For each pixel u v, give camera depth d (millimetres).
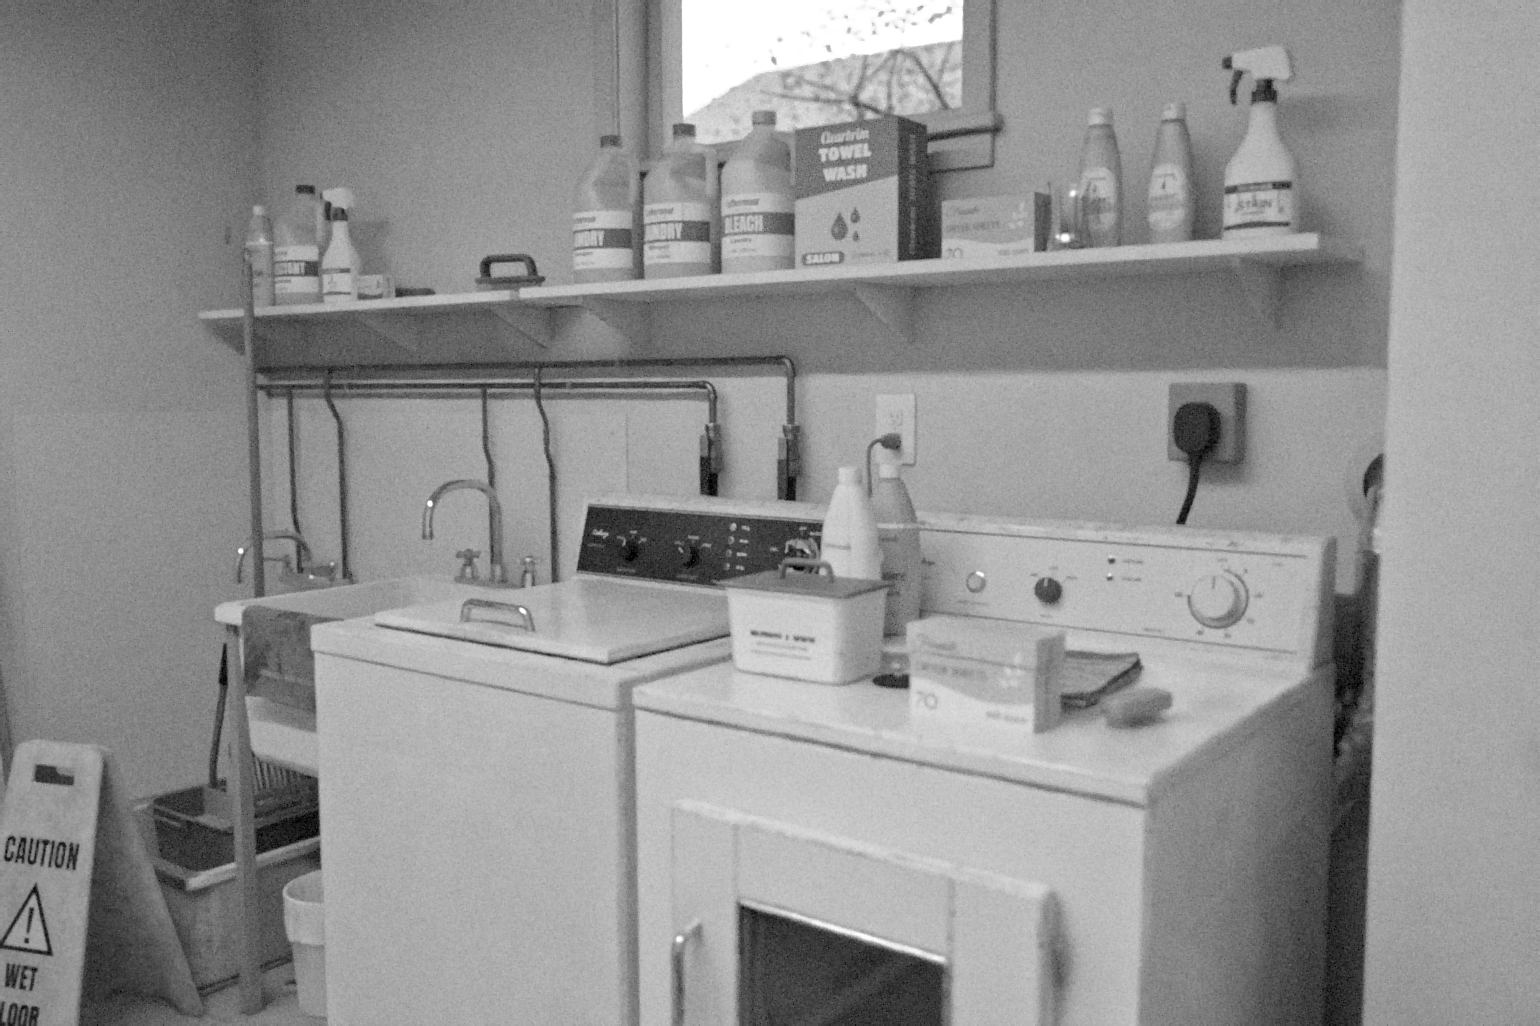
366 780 2061
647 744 1671
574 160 2797
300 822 3080
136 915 2661
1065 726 1471
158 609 3314
